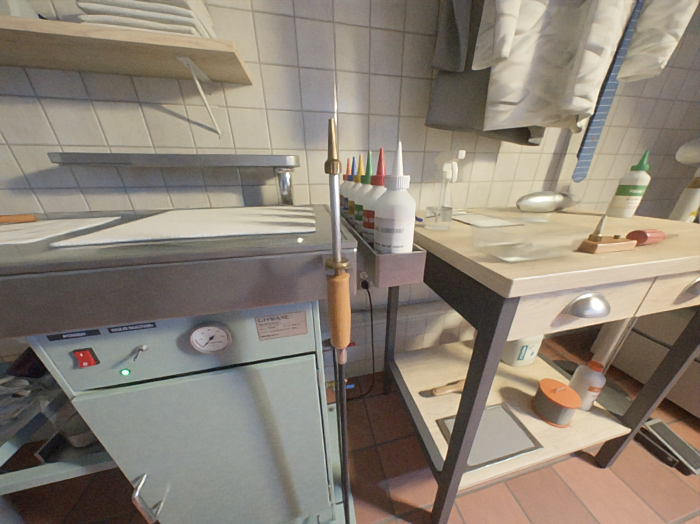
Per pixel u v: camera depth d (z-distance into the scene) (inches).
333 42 25.90
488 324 15.50
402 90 29.29
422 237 20.63
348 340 11.97
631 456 34.10
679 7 20.01
